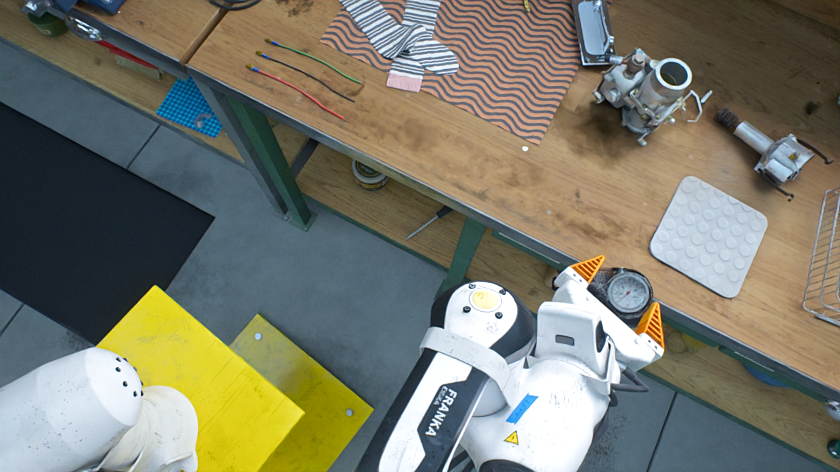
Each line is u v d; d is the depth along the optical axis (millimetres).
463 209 903
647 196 901
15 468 521
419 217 1596
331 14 986
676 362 1496
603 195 899
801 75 985
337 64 955
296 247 1761
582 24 995
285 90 936
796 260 877
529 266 1563
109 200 1782
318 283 1728
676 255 868
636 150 926
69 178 1800
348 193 1610
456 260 1294
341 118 922
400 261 1760
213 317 1683
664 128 941
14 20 1748
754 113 957
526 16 999
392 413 459
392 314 1707
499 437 524
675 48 992
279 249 1757
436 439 441
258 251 1752
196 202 1794
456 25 988
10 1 1770
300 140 1656
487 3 1005
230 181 1821
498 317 509
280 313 1695
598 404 566
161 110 1668
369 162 923
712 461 1610
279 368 1632
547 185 900
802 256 879
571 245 870
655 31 1002
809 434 1451
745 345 831
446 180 896
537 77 960
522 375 596
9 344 1636
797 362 827
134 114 1883
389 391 1637
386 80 949
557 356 590
